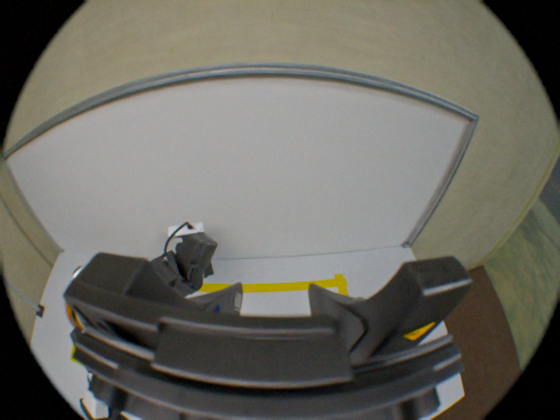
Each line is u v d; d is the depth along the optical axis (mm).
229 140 417
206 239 403
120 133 352
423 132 432
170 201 510
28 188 344
